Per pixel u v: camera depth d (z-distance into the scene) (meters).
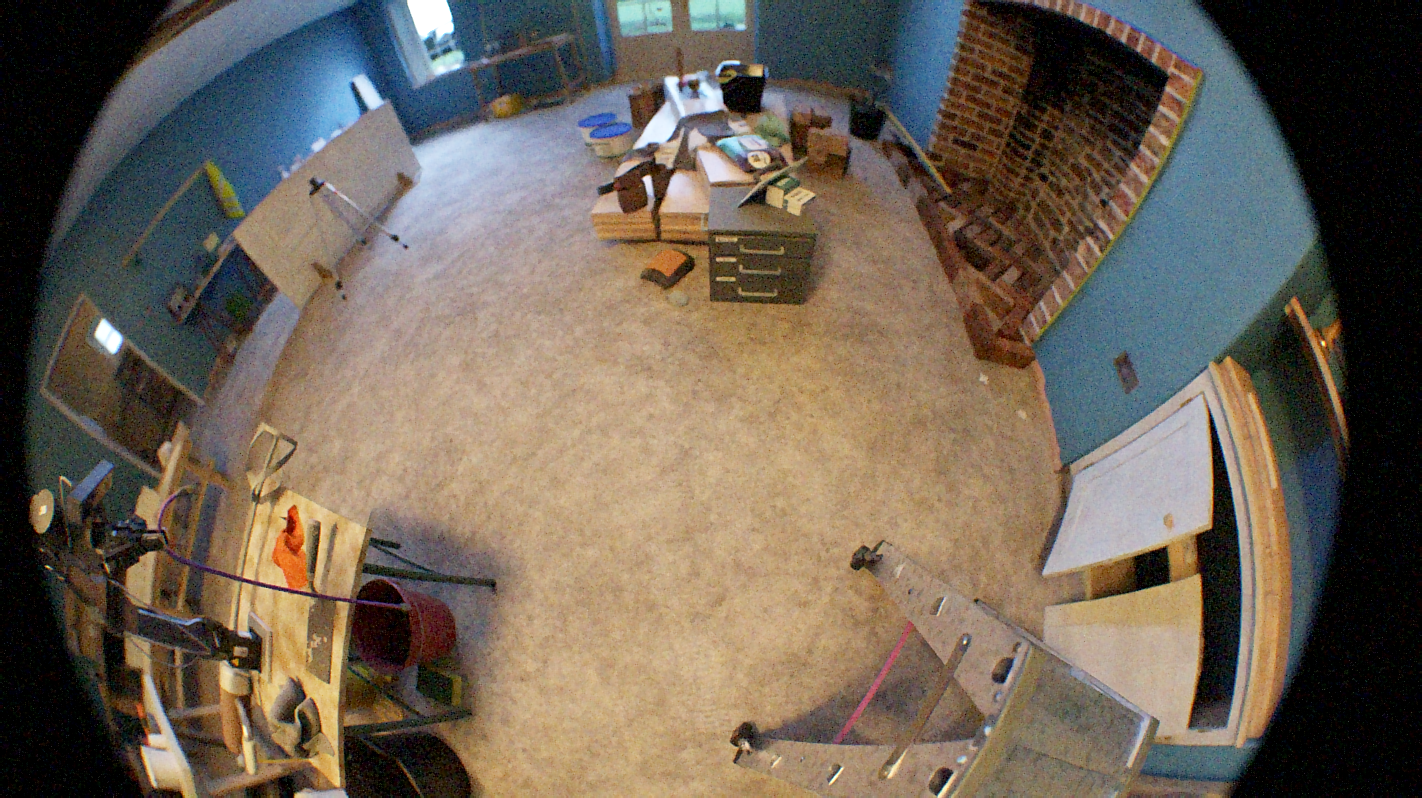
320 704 0.344
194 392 1.574
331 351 1.619
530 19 2.460
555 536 1.085
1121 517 0.534
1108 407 0.739
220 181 1.192
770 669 0.871
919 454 1.115
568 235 1.777
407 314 1.646
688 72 3.367
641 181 1.402
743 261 1.259
